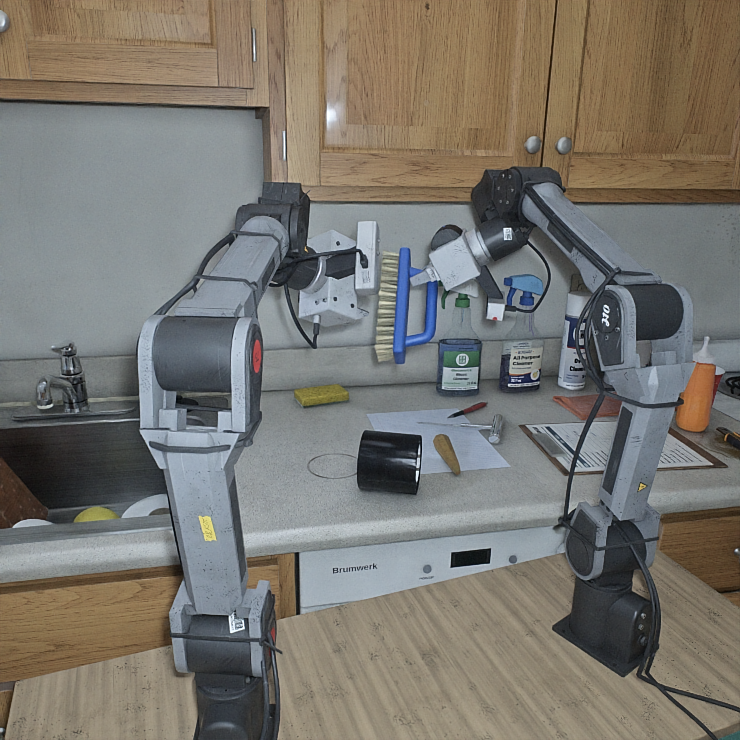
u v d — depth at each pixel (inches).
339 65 41.50
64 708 26.39
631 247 63.65
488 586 34.51
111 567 35.18
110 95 39.94
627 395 26.15
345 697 27.15
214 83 40.21
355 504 39.97
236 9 39.21
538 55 43.71
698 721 26.00
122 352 56.68
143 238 54.15
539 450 48.06
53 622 36.16
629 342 25.03
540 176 32.89
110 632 37.09
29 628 35.97
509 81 44.15
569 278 63.31
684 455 47.17
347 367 60.58
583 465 45.33
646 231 63.45
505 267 61.58
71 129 50.60
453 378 58.49
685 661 29.43
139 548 35.27
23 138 50.11
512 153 45.45
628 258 27.49
